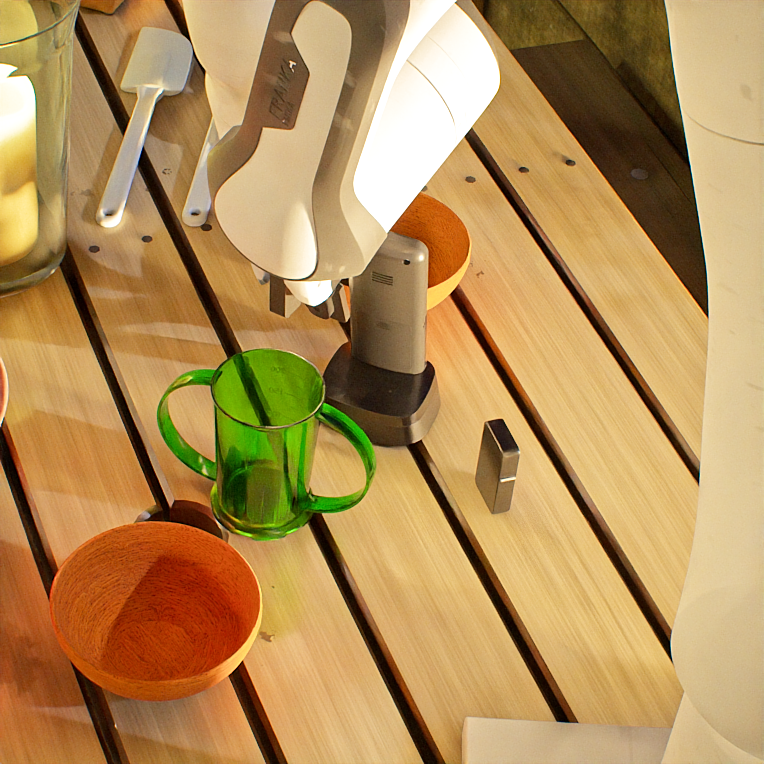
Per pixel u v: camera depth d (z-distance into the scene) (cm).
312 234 98.4
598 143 204.6
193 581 114.9
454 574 120.3
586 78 213.2
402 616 117.5
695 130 67.4
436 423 129.7
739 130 65.0
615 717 113.2
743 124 64.7
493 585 120.4
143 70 154.8
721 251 69.2
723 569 70.4
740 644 69.2
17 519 120.5
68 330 133.3
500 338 136.2
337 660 114.6
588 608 119.1
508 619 119.2
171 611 114.8
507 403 131.6
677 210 197.4
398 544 121.7
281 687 112.8
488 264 141.9
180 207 143.9
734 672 69.6
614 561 123.6
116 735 109.5
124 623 114.0
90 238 140.5
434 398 129.1
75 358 131.3
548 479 126.8
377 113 92.0
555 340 136.5
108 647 112.4
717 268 70.1
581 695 114.2
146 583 115.0
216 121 113.6
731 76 64.0
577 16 228.7
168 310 135.5
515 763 108.1
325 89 89.9
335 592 118.4
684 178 201.5
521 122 155.1
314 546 121.0
